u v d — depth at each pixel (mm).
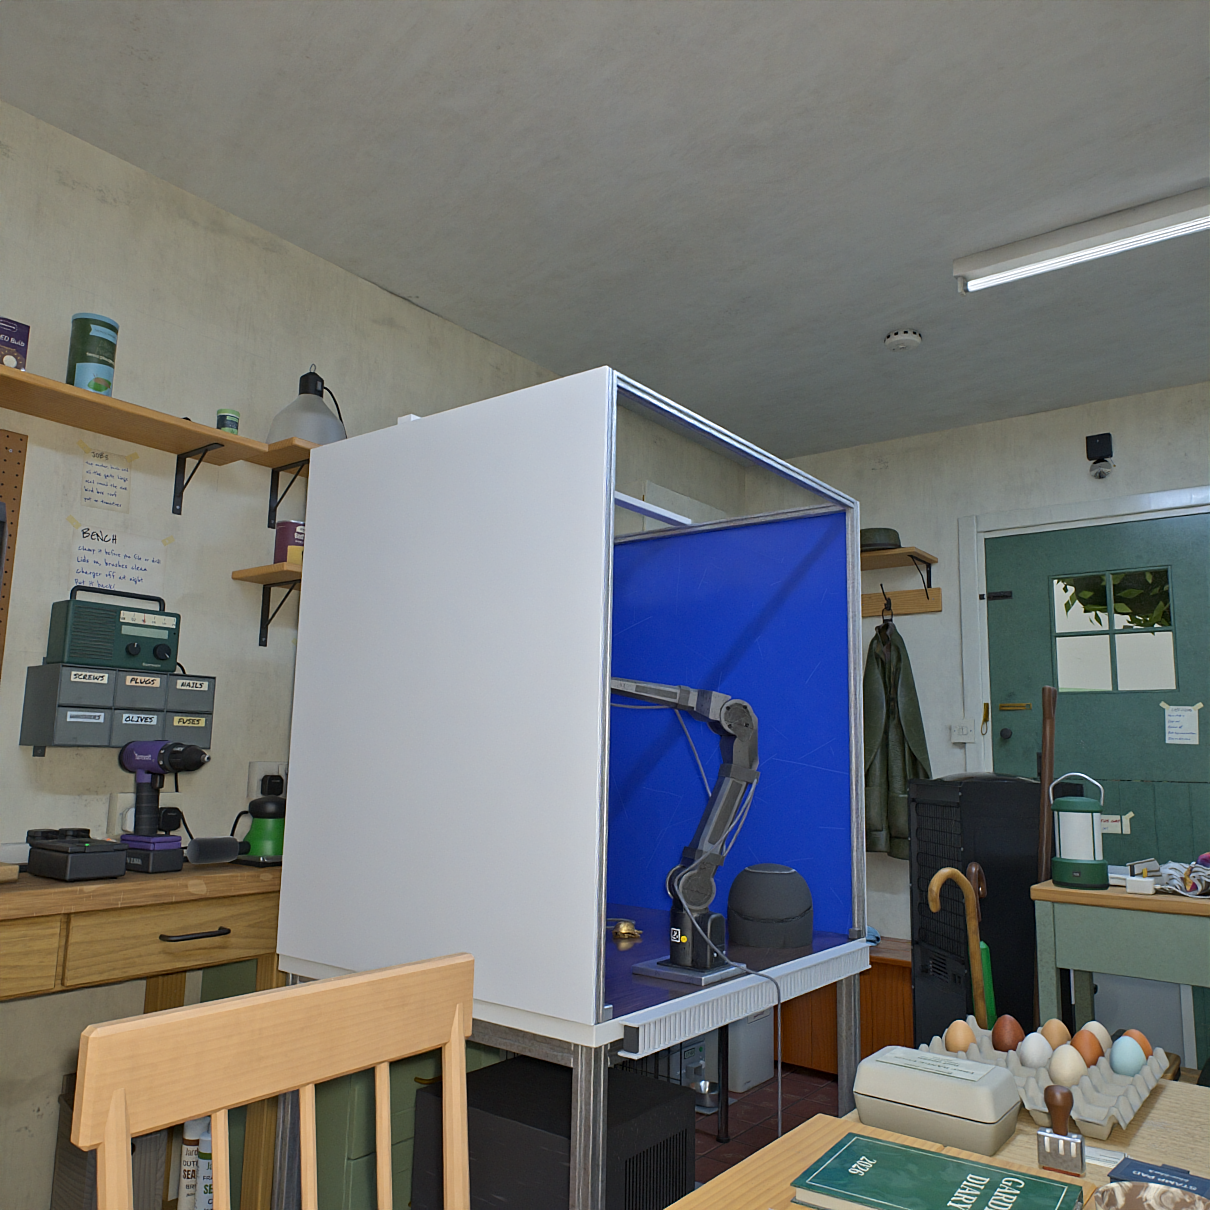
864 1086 1084
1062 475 3634
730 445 1670
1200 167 2186
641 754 2334
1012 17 1760
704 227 2475
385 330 2831
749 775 1621
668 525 3630
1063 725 3521
